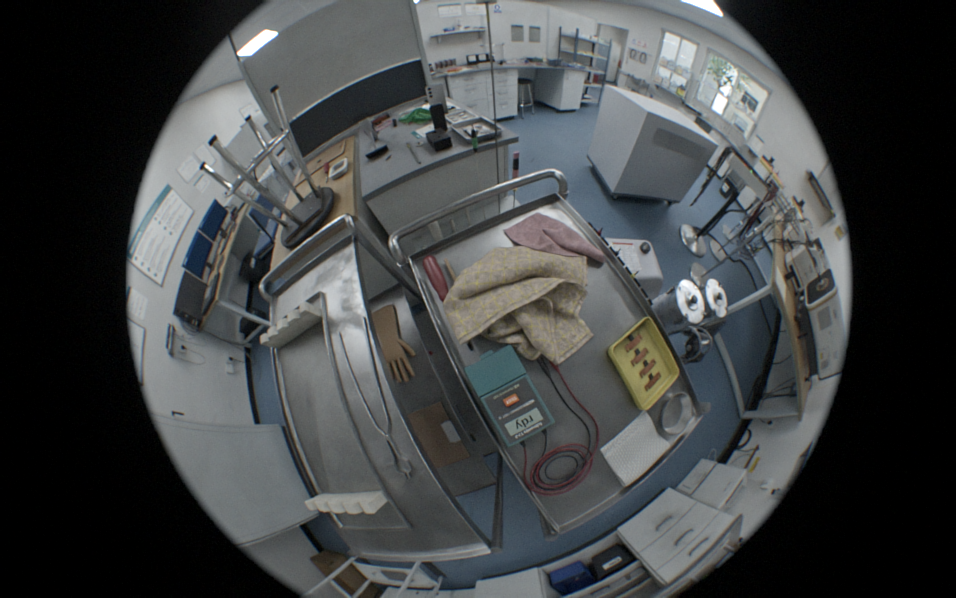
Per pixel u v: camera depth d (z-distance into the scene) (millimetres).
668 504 414
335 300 432
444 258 432
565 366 329
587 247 391
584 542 523
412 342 720
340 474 253
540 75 2127
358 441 289
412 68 701
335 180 637
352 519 195
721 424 682
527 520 688
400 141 640
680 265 1291
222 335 820
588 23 1209
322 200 528
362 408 329
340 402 329
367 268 753
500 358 312
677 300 480
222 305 691
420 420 600
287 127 270
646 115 764
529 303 344
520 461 266
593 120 2401
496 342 356
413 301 1163
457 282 347
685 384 275
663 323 560
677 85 1552
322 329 400
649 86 2227
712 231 1429
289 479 550
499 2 883
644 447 237
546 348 310
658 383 289
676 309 486
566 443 272
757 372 727
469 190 721
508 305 317
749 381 732
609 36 2762
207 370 497
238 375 889
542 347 309
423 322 1100
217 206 811
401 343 700
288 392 330
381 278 850
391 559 136
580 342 338
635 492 658
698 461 612
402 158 575
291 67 271
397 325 750
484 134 555
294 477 607
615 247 976
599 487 222
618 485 216
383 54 529
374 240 661
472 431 856
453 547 185
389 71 655
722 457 505
